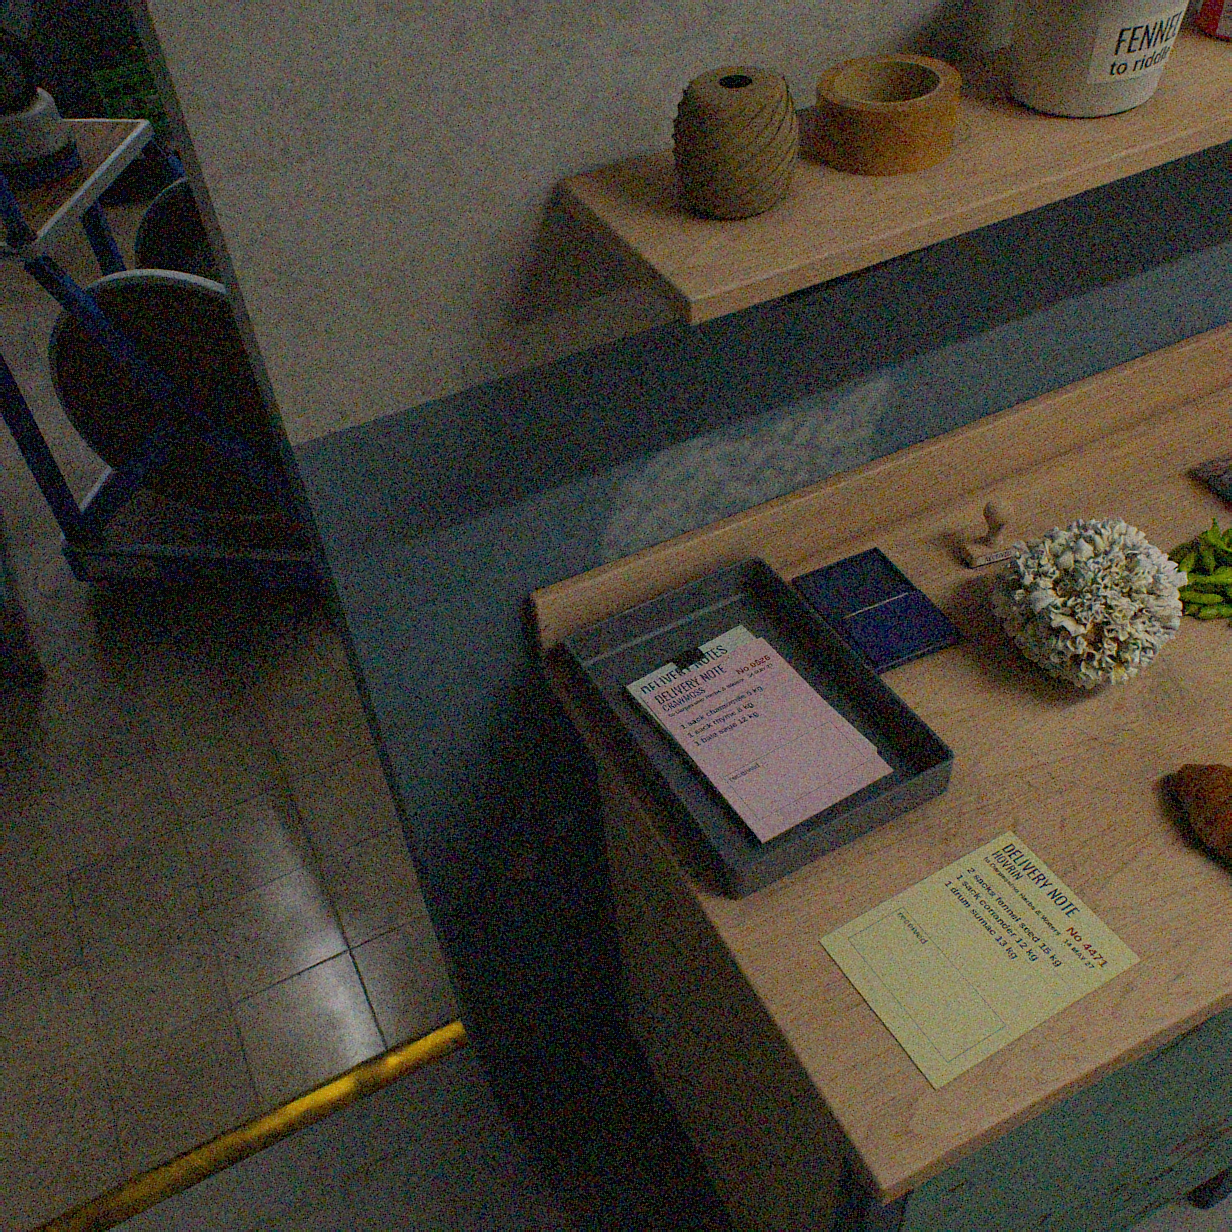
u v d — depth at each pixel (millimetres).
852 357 1257
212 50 818
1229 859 1062
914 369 1310
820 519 1355
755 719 1198
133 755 2412
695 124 868
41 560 2857
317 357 984
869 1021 989
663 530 1286
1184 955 1014
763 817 1115
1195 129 959
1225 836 1056
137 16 865
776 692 1221
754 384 1218
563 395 1118
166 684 2544
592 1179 1778
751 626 1309
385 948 2067
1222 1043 1202
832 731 1181
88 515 2595
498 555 1202
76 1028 2006
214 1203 1794
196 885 2184
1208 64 1037
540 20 903
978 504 1432
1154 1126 1285
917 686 1238
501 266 1009
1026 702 1214
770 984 1017
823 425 1299
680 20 953
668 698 1225
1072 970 1008
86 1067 1957
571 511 1210
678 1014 1436
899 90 987
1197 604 1279
